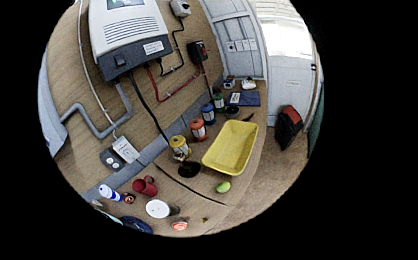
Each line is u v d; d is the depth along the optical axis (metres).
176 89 0.583
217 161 0.384
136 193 0.284
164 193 0.288
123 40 0.260
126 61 0.287
